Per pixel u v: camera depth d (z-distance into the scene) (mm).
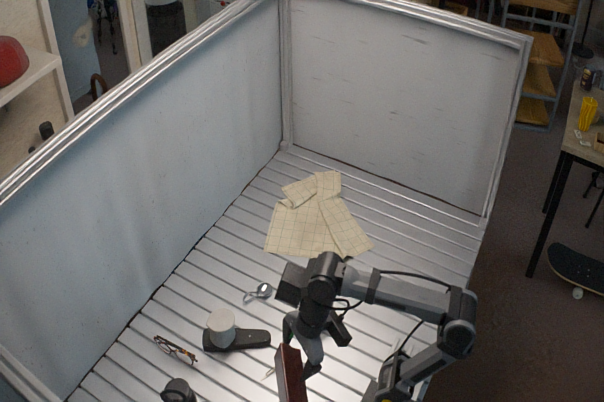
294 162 1998
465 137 1671
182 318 1521
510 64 1459
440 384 2173
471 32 1434
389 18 1580
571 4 2883
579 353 2251
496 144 1628
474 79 1545
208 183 1668
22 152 1622
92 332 1348
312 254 1679
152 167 1395
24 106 1573
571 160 2110
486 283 2549
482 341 2317
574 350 2264
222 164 1715
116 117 1211
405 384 1129
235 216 1797
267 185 1907
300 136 2040
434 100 1660
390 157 1880
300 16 1737
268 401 1331
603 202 2966
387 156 1883
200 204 1667
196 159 1571
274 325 1495
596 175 2852
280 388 1155
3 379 682
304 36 1774
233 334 1414
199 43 1358
